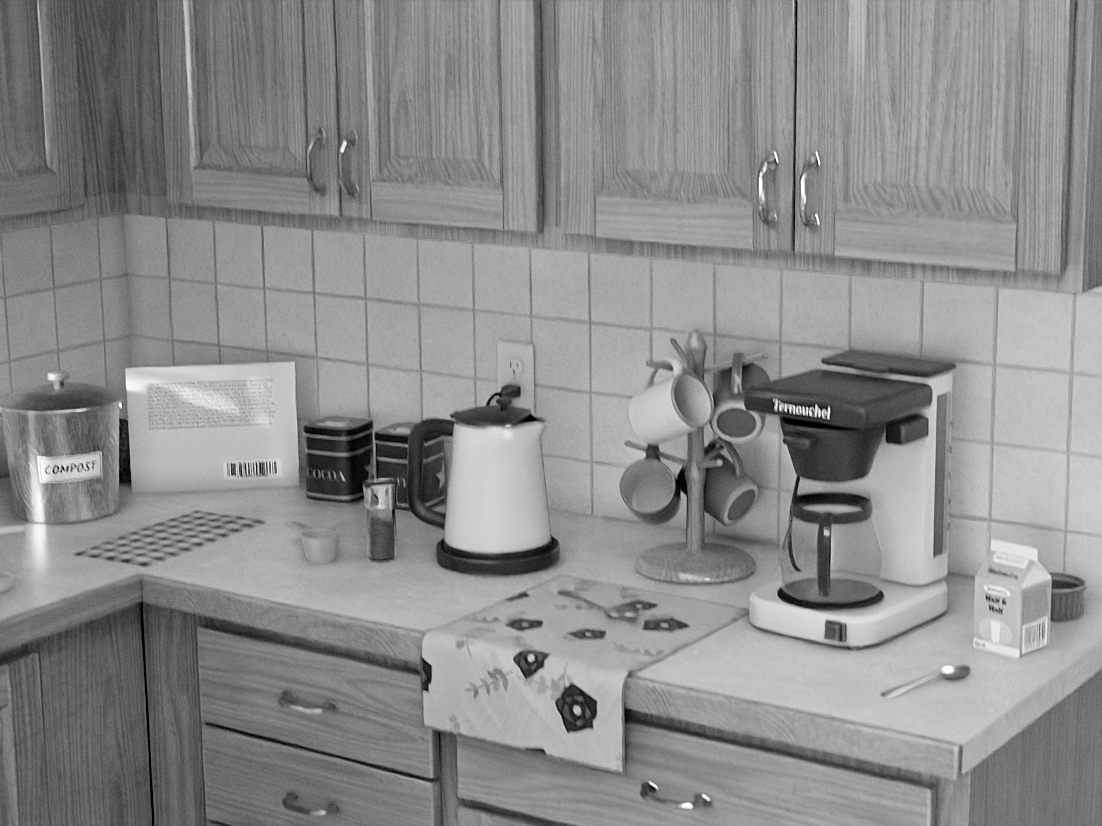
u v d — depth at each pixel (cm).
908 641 284.6
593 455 345.8
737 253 290.4
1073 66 260.1
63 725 314.3
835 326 317.5
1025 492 305.6
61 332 384.7
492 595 306.6
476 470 315.1
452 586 311.0
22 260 375.5
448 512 320.1
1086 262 264.9
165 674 324.5
